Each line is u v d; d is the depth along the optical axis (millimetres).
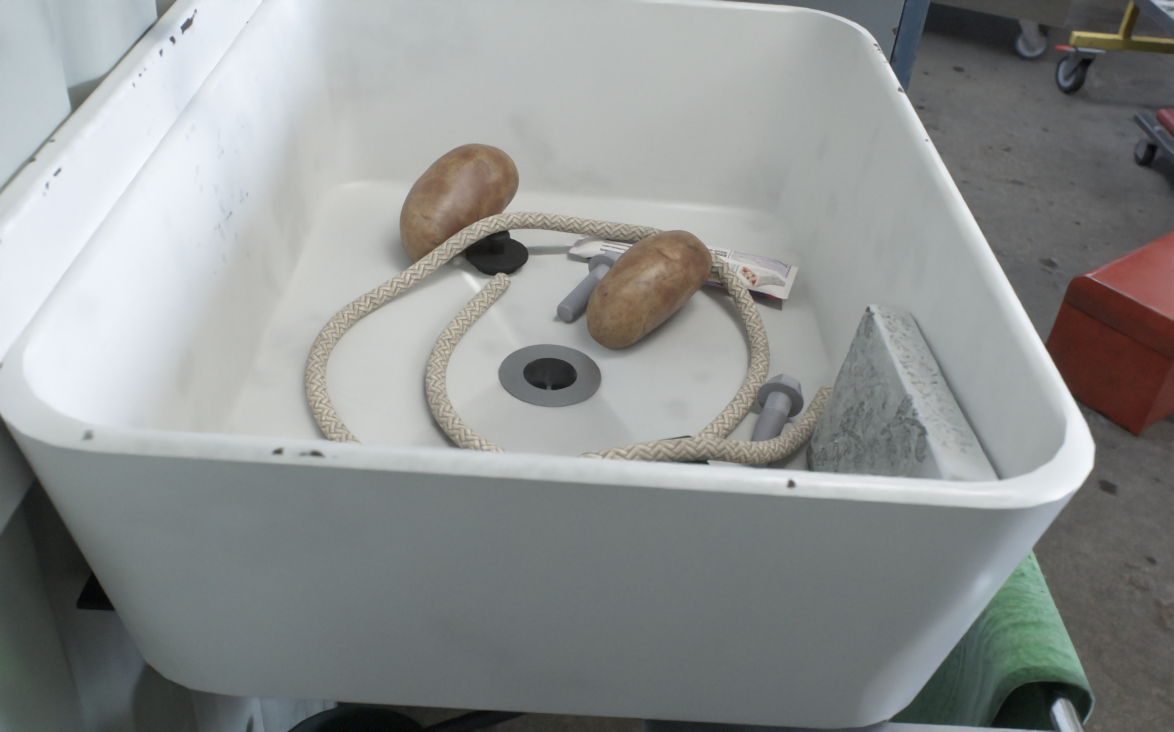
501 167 763
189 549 408
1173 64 3252
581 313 720
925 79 3013
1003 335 476
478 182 750
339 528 398
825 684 462
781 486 380
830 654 446
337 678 466
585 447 614
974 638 574
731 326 720
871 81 705
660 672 458
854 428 548
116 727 596
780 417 622
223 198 610
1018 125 2806
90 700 573
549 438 618
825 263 734
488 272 747
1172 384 1787
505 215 741
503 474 377
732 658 450
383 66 795
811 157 800
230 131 625
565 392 650
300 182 757
